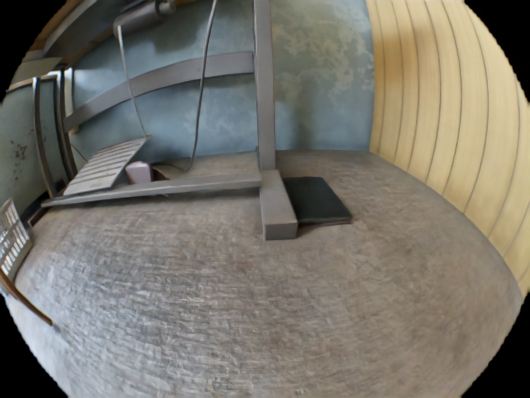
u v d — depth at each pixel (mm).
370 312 139
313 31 458
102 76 426
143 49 421
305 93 602
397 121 501
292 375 95
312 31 458
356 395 62
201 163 602
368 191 378
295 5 387
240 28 445
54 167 475
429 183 392
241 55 417
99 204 367
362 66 531
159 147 663
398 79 419
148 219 307
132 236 259
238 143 692
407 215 283
